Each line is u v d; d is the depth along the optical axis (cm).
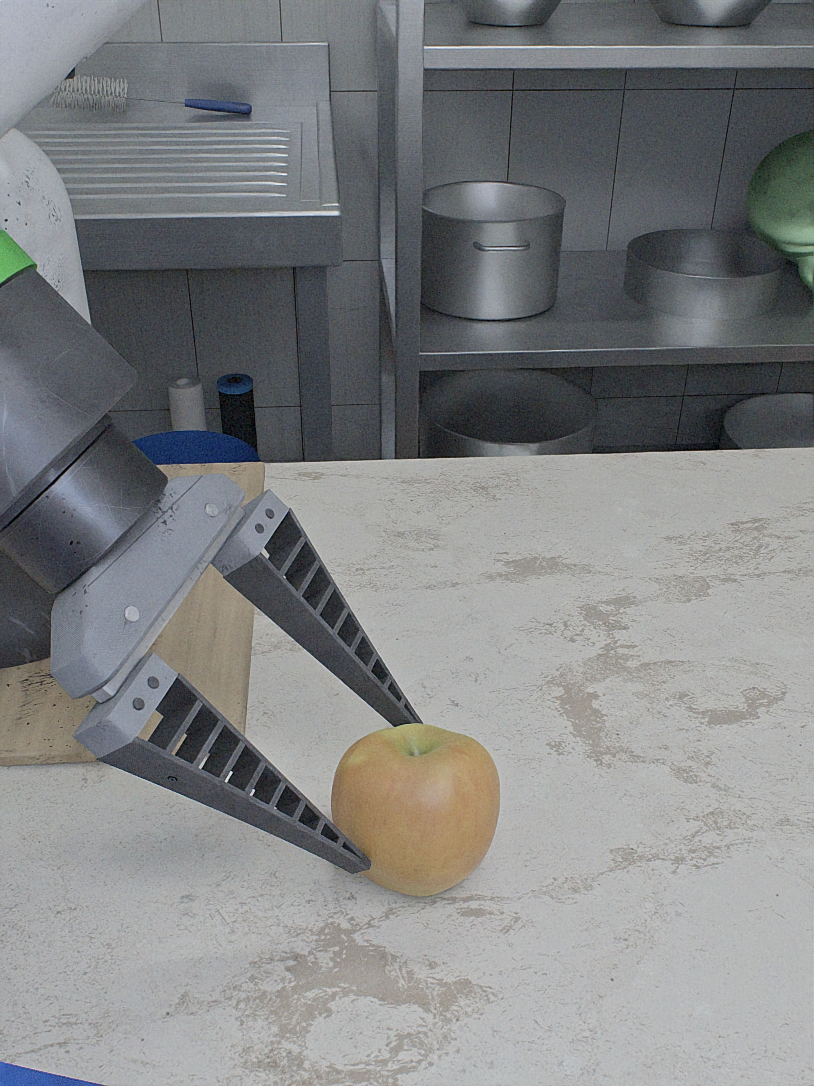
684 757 51.1
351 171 191.2
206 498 41.3
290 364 210.6
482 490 72.5
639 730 52.7
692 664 57.0
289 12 176.4
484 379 204.1
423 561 65.2
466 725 52.9
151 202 133.0
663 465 75.7
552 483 73.4
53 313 35.3
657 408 222.5
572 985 40.7
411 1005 40.0
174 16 175.4
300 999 40.1
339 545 66.6
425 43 136.9
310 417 143.4
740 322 169.6
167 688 37.0
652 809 48.3
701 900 44.1
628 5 174.5
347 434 220.1
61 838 46.6
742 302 169.6
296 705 54.0
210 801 38.5
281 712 53.6
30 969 41.1
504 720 53.2
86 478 36.1
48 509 35.7
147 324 203.8
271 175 144.7
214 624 58.3
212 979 40.8
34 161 49.0
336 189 133.8
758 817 48.0
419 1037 38.9
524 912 43.5
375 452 222.9
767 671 56.6
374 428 219.8
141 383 210.3
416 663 56.9
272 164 149.4
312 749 51.4
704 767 50.6
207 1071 37.7
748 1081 37.6
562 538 67.5
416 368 159.1
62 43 34.3
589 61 137.7
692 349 161.3
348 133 187.6
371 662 45.2
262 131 167.3
